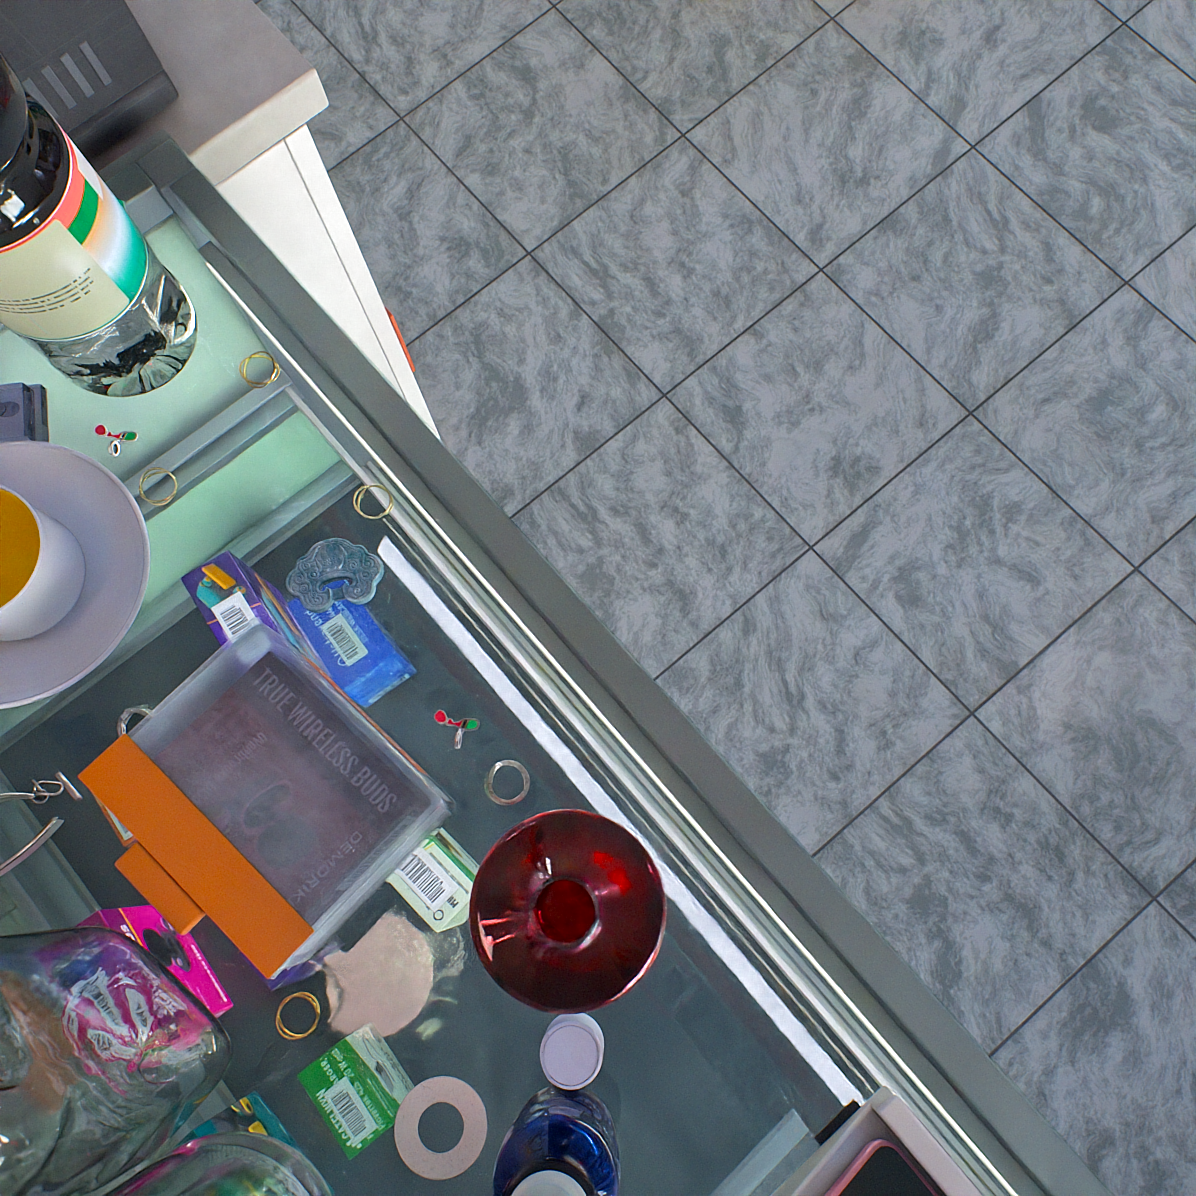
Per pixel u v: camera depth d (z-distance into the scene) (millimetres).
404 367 957
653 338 1597
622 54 1722
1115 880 1389
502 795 937
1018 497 1522
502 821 931
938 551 1504
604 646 516
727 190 1657
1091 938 1371
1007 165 1656
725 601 1493
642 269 1627
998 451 1540
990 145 1665
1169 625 1471
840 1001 877
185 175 586
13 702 484
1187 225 1622
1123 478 1525
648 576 1504
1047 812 1411
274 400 808
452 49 1731
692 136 1682
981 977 1362
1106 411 1551
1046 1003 1353
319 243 746
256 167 653
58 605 494
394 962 904
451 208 1660
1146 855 1396
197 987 662
